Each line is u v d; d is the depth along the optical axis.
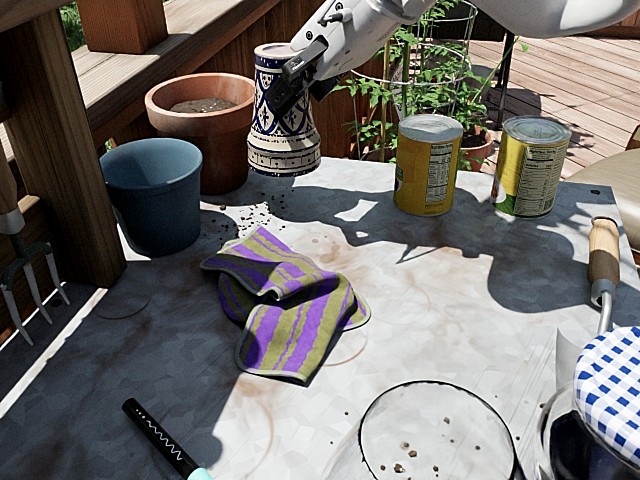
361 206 0.731
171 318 0.570
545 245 0.656
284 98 0.604
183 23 0.961
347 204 0.735
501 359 0.518
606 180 1.495
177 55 0.876
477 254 0.645
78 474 0.433
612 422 0.241
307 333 0.532
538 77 3.535
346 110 2.440
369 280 0.612
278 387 0.497
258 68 0.627
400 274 0.619
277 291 0.534
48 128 0.504
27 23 0.450
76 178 0.530
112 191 0.592
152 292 0.602
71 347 0.540
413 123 0.691
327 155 2.245
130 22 0.803
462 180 0.780
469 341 0.537
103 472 0.434
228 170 0.737
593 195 0.742
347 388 0.495
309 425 0.465
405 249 0.655
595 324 0.552
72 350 0.537
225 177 0.743
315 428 0.462
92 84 0.737
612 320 0.556
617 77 3.513
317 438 0.455
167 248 0.646
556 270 0.620
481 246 0.657
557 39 4.144
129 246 0.661
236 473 0.431
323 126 2.033
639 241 1.400
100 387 0.501
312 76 0.578
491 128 2.957
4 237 0.513
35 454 0.448
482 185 0.768
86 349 0.538
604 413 0.245
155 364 0.521
